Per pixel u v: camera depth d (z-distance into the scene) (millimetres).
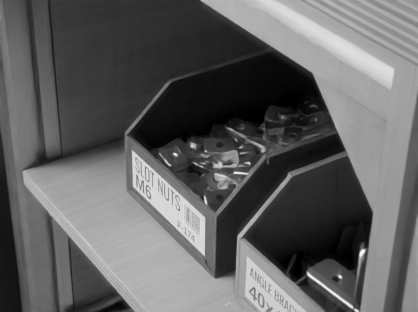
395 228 327
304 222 549
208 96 634
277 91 669
